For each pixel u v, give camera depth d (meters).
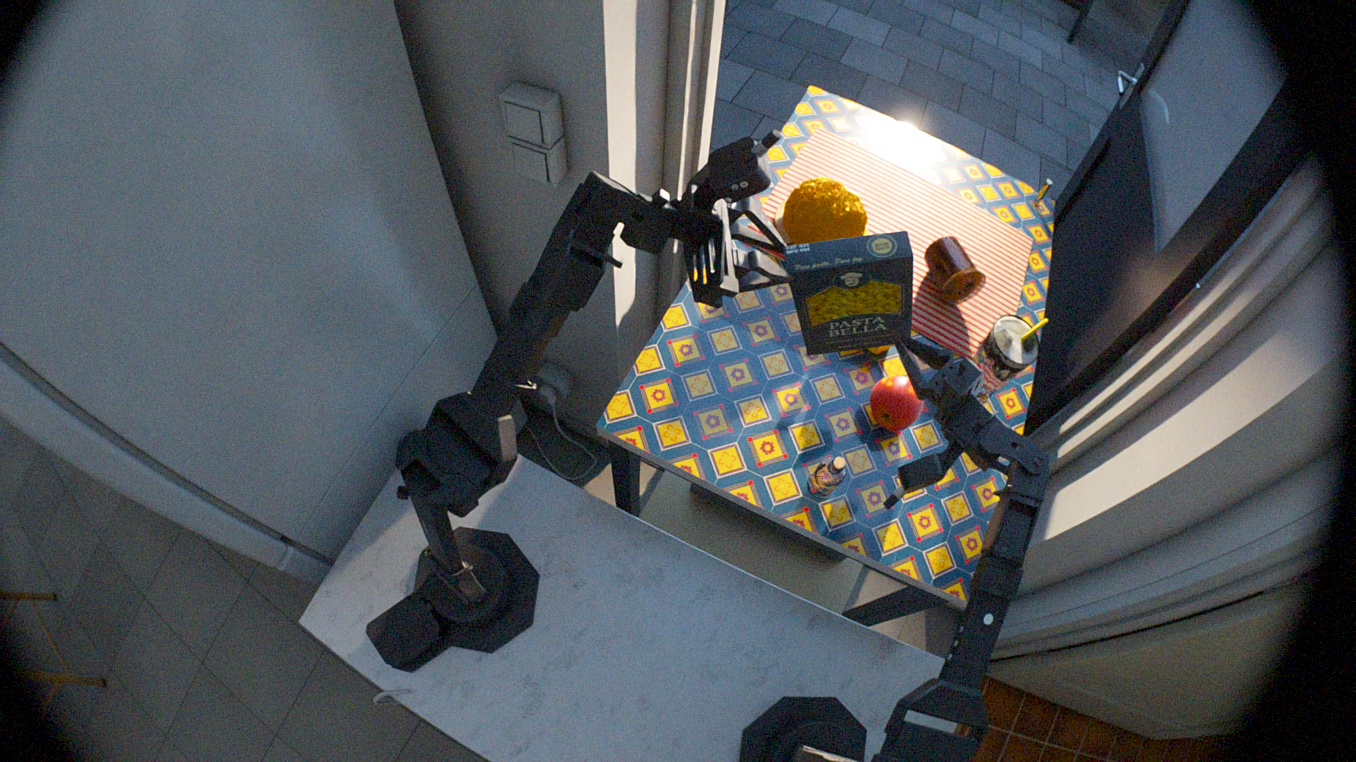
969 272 0.952
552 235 0.582
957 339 0.981
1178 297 0.749
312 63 0.575
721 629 0.942
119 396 0.500
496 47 0.708
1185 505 0.700
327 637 0.907
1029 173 2.342
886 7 2.955
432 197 0.917
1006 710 1.357
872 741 0.842
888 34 2.801
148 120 0.413
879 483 0.869
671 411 0.920
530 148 0.796
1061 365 1.130
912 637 1.483
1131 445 0.828
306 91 0.590
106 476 0.505
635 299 1.196
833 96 1.279
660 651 0.924
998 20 3.041
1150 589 0.766
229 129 0.515
